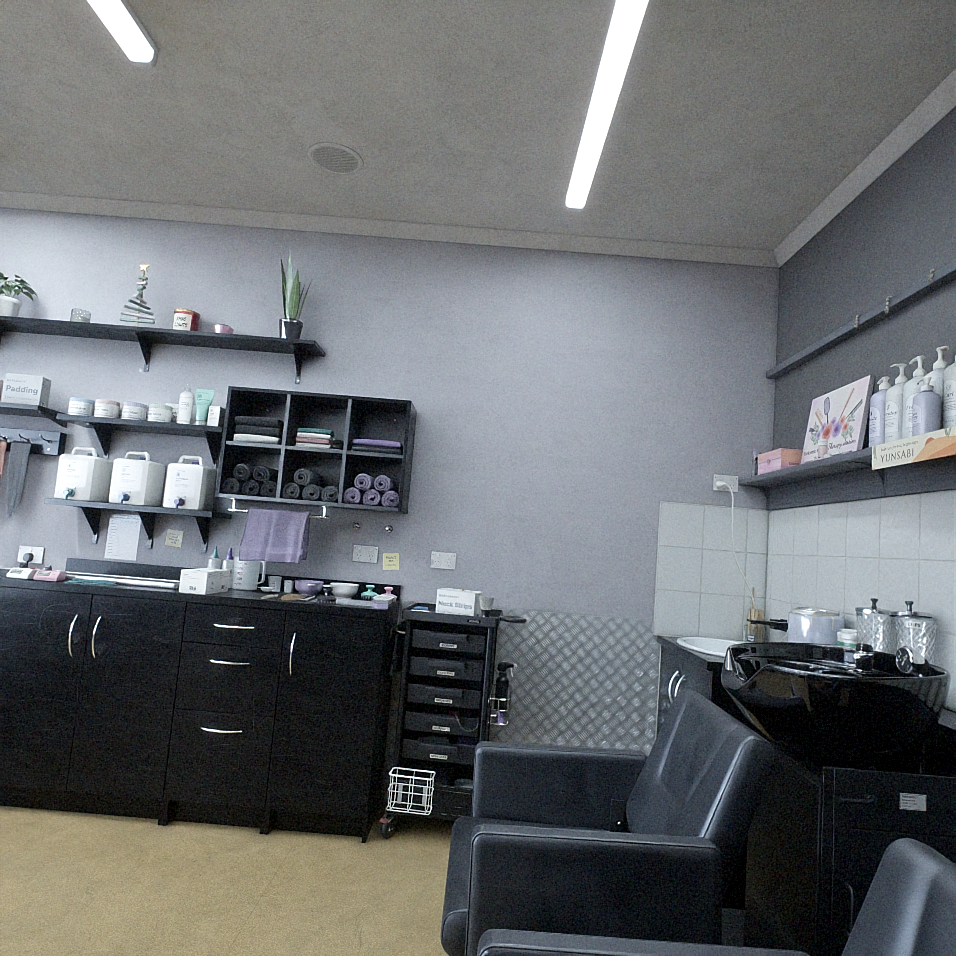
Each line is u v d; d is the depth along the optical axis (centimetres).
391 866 240.4
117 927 191.9
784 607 286.0
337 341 318.3
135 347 318.3
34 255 322.9
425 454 312.9
